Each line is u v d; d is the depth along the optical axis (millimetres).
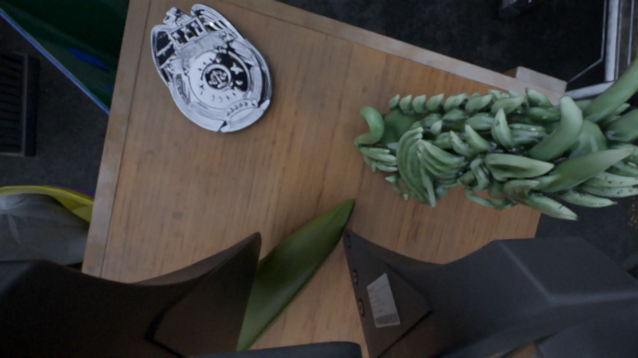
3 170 650
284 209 149
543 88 168
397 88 153
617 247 961
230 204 144
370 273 92
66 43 348
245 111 134
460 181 89
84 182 679
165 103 135
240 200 145
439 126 88
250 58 132
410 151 103
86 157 675
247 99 132
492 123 69
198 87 128
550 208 64
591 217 931
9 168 651
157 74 133
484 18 806
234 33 132
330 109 148
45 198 307
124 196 136
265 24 139
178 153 138
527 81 168
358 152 153
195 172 140
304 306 156
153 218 139
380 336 83
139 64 132
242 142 142
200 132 139
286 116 145
